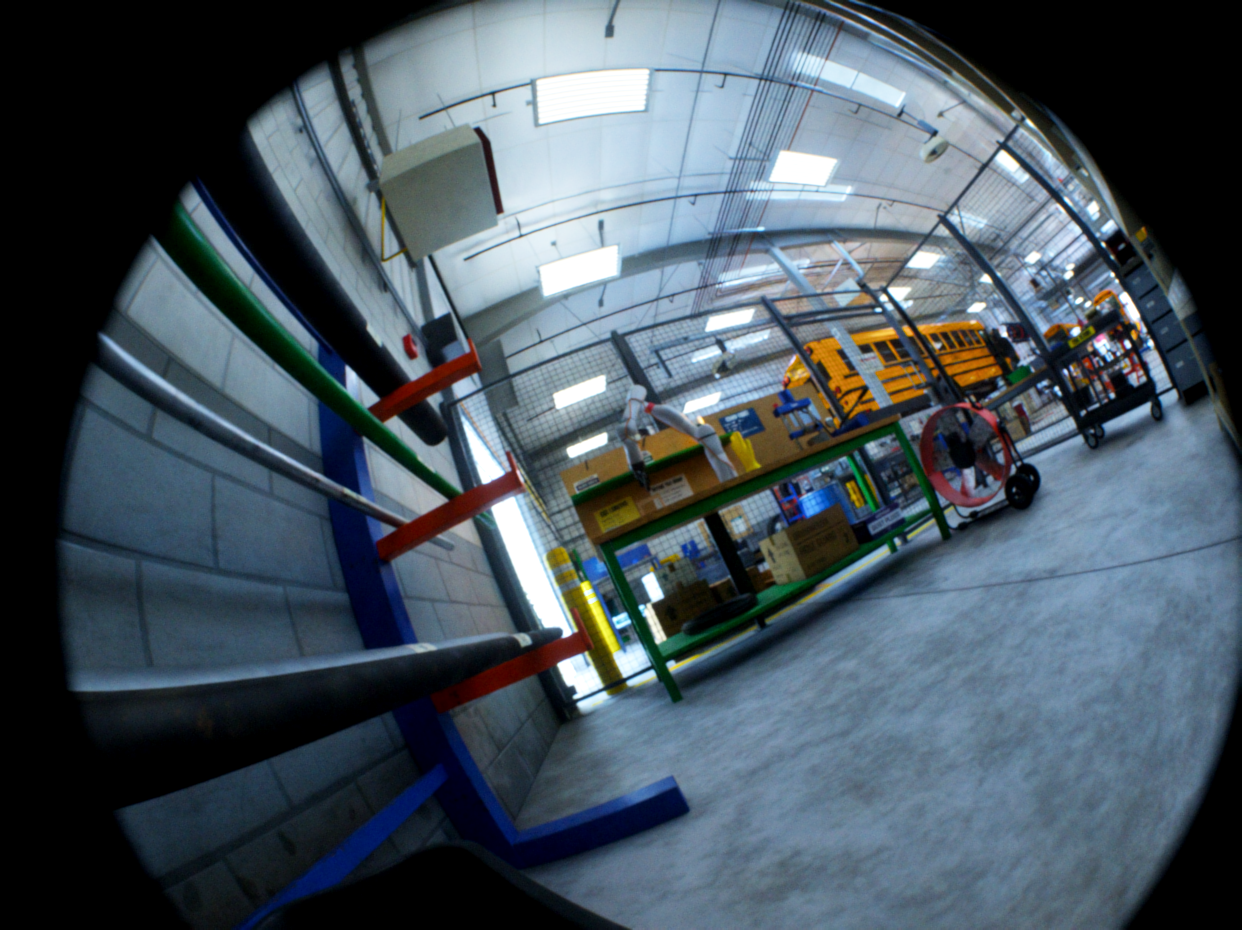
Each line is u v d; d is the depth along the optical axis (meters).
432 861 0.239
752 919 0.413
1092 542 0.735
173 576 0.258
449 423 2.639
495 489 0.911
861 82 2.094
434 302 3.369
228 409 0.438
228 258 0.297
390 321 1.850
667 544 13.028
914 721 0.722
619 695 2.635
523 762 1.498
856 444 2.159
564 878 0.700
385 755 0.693
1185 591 0.207
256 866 0.195
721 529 2.716
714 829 0.723
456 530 2.087
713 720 1.416
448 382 0.964
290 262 0.346
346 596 0.818
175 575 0.264
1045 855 0.193
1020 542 1.244
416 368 2.269
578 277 4.892
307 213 0.671
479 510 0.926
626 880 0.636
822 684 1.238
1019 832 0.266
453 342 2.699
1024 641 0.670
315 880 0.254
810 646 1.727
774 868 0.517
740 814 0.740
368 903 0.179
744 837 0.649
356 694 0.191
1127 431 1.147
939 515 2.162
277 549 0.581
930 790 0.488
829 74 2.070
